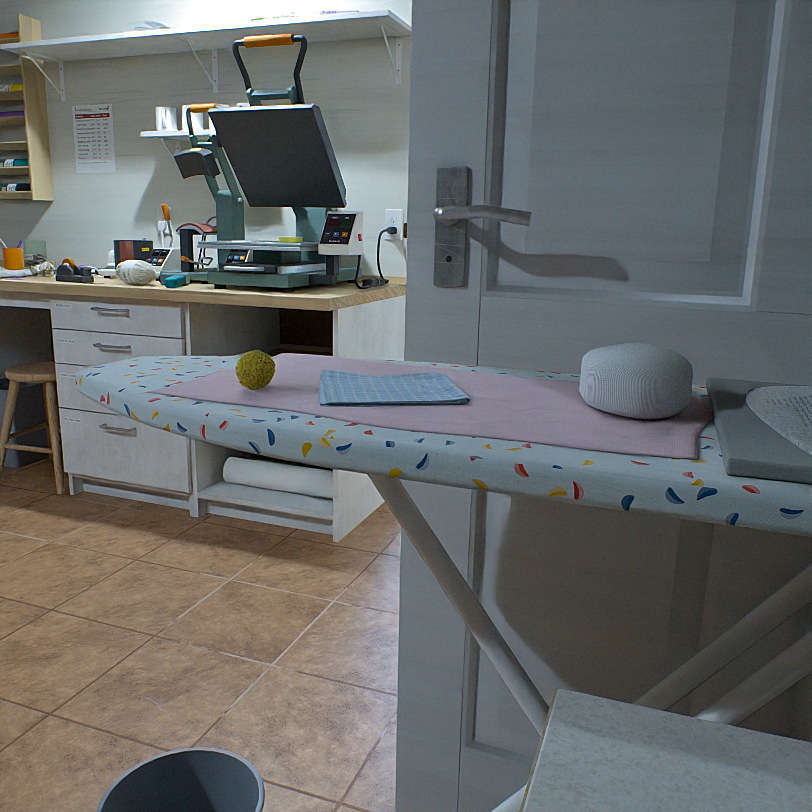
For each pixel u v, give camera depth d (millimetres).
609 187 873
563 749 366
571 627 1005
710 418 628
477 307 960
